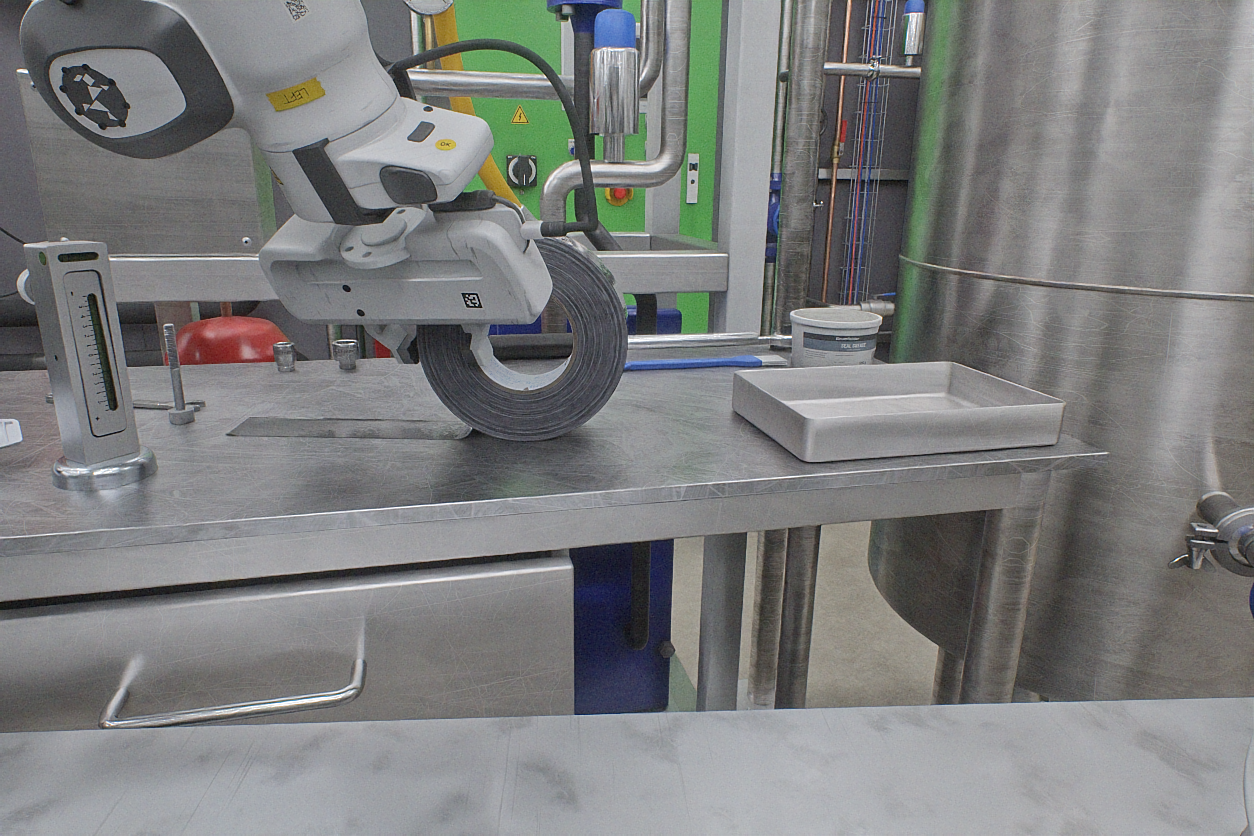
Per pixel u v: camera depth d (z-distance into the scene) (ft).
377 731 1.497
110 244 2.864
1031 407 2.024
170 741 1.464
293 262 1.810
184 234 2.910
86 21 1.320
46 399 2.321
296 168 1.505
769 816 1.311
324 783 1.368
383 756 1.433
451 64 3.976
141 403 2.285
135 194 2.839
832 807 1.332
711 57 8.185
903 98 10.669
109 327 1.710
